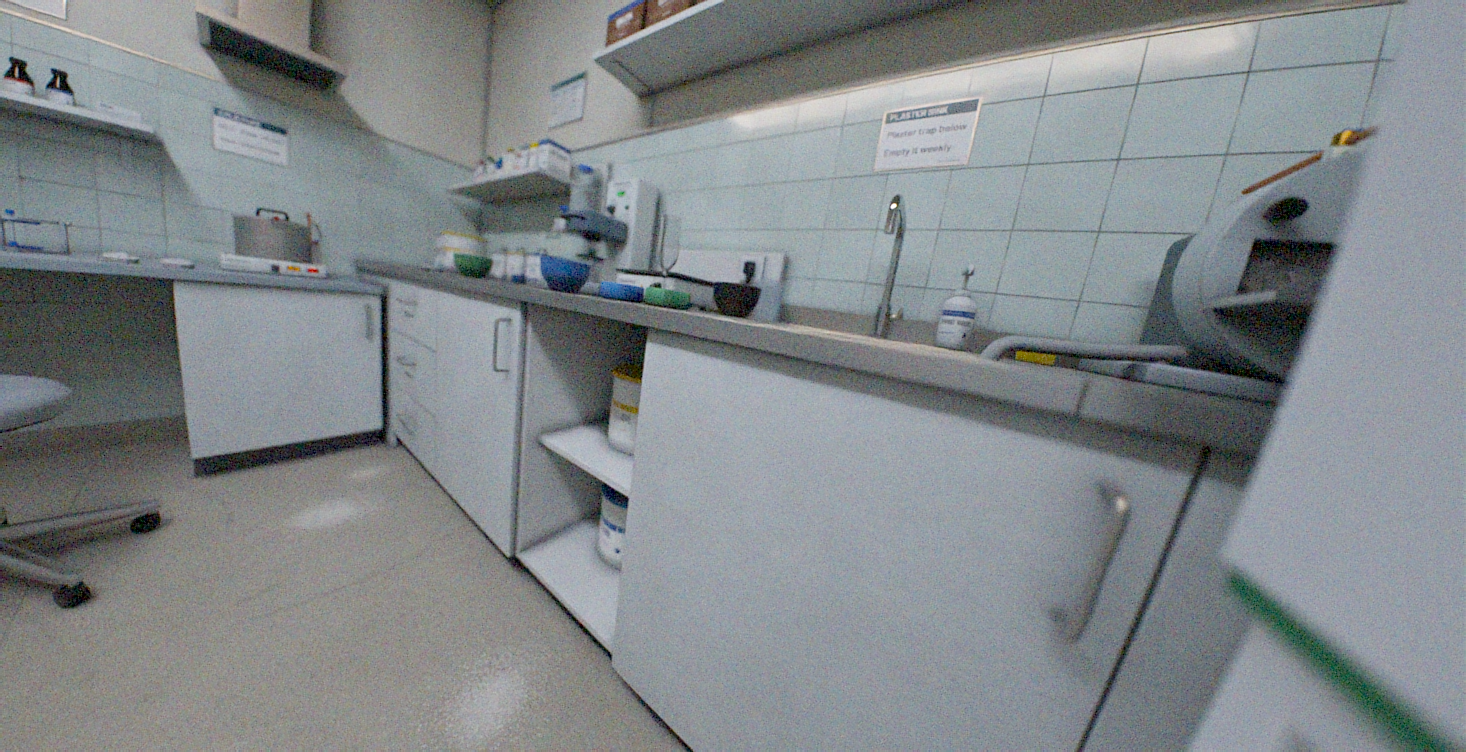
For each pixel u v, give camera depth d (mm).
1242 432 236
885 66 881
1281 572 155
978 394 326
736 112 1131
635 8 1076
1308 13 510
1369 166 151
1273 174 548
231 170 1394
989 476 340
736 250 1162
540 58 1769
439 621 843
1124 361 514
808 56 991
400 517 1174
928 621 376
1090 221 685
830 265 989
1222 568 255
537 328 873
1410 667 104
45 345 1124
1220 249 403
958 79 794
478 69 2046
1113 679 296
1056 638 315
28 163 1029
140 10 1134
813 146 997
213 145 1341
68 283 1139
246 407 1226
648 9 1052
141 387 1316
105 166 1152
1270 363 385
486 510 1023
